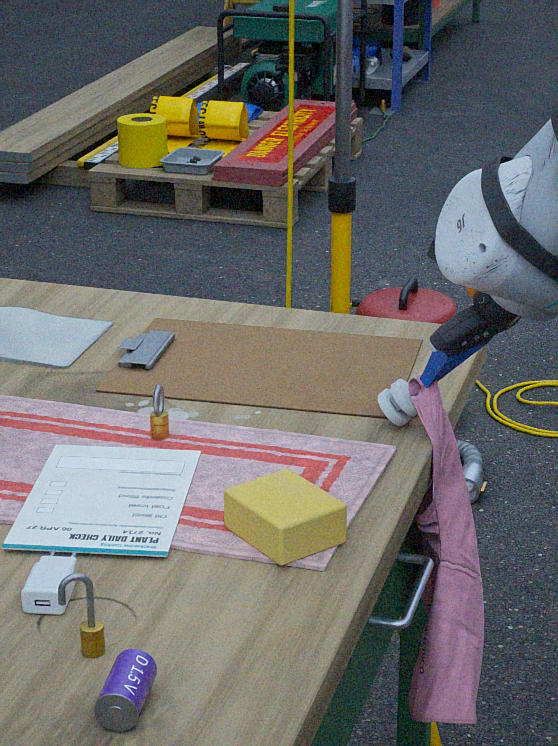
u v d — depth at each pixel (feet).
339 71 7.704
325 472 4.898
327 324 6.137
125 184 17.416
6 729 3.679
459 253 4.123
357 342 5.933
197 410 5.375
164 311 6.273
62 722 3.704
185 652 3.981
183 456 4.989
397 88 21.538
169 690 3.826
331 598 4.225
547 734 8.398
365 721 8.508
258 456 5.003
